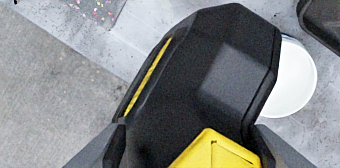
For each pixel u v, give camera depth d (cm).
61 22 48.7
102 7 47.6
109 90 142.6
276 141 11.8
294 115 51.9
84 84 142.1
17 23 135.7
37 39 137.3
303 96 47.1
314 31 45.3
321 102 51.3
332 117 51.9
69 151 150.6
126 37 49.2
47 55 139.1
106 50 49.7
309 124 52.3
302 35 48.6
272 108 48.3
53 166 152.9
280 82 49.8
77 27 48.9
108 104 144.3
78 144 149.6
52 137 148.9
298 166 9.6
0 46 138.3
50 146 150.2
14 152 151.5
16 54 139.2
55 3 48.0
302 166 9.6
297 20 48.1
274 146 11.3
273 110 47.8
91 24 48.7
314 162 54.0
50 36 136.9
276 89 49.9
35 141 149.7
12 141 150.0
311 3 47.0
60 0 47.4
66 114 145.9
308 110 51.7
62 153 151.0
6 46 138.3
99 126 147.0
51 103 144.7
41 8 48.2
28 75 141.5
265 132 12.9
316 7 47.1
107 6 47.6
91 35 49.2
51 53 138.8
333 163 54.0
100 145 11.4
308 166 9.6
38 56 139.2
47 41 137.5
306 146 53.3
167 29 48.8
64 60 139.5
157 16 48.3
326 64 49.7
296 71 49.1
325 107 51.5
